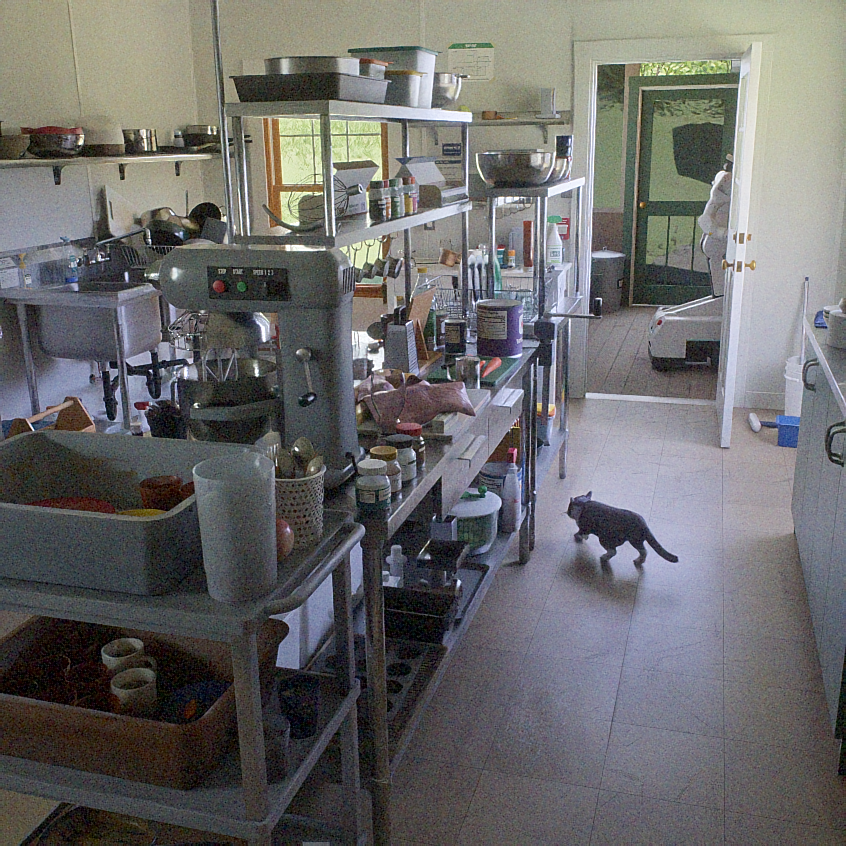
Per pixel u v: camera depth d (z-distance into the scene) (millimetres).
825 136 5272
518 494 3347
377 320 6324
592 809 2353
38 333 4672
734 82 8485
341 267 1940
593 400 6006
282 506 1687
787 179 5386
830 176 5320
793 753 2554
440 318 3374
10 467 1850
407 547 3273
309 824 2064
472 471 2546
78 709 1612
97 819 2055
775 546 3838
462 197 3269
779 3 5154
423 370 3066
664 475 4660
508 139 5757
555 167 3733
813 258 5464
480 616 3312
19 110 4703
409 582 3005
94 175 5303
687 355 6755
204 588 1567
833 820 2303
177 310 5014
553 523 4101
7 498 1836
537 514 4202
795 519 3736
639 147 8919
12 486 1851
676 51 5346
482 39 5637
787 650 3064
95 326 4558
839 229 5379
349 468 2062
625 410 5776
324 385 1986
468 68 5705
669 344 6617
